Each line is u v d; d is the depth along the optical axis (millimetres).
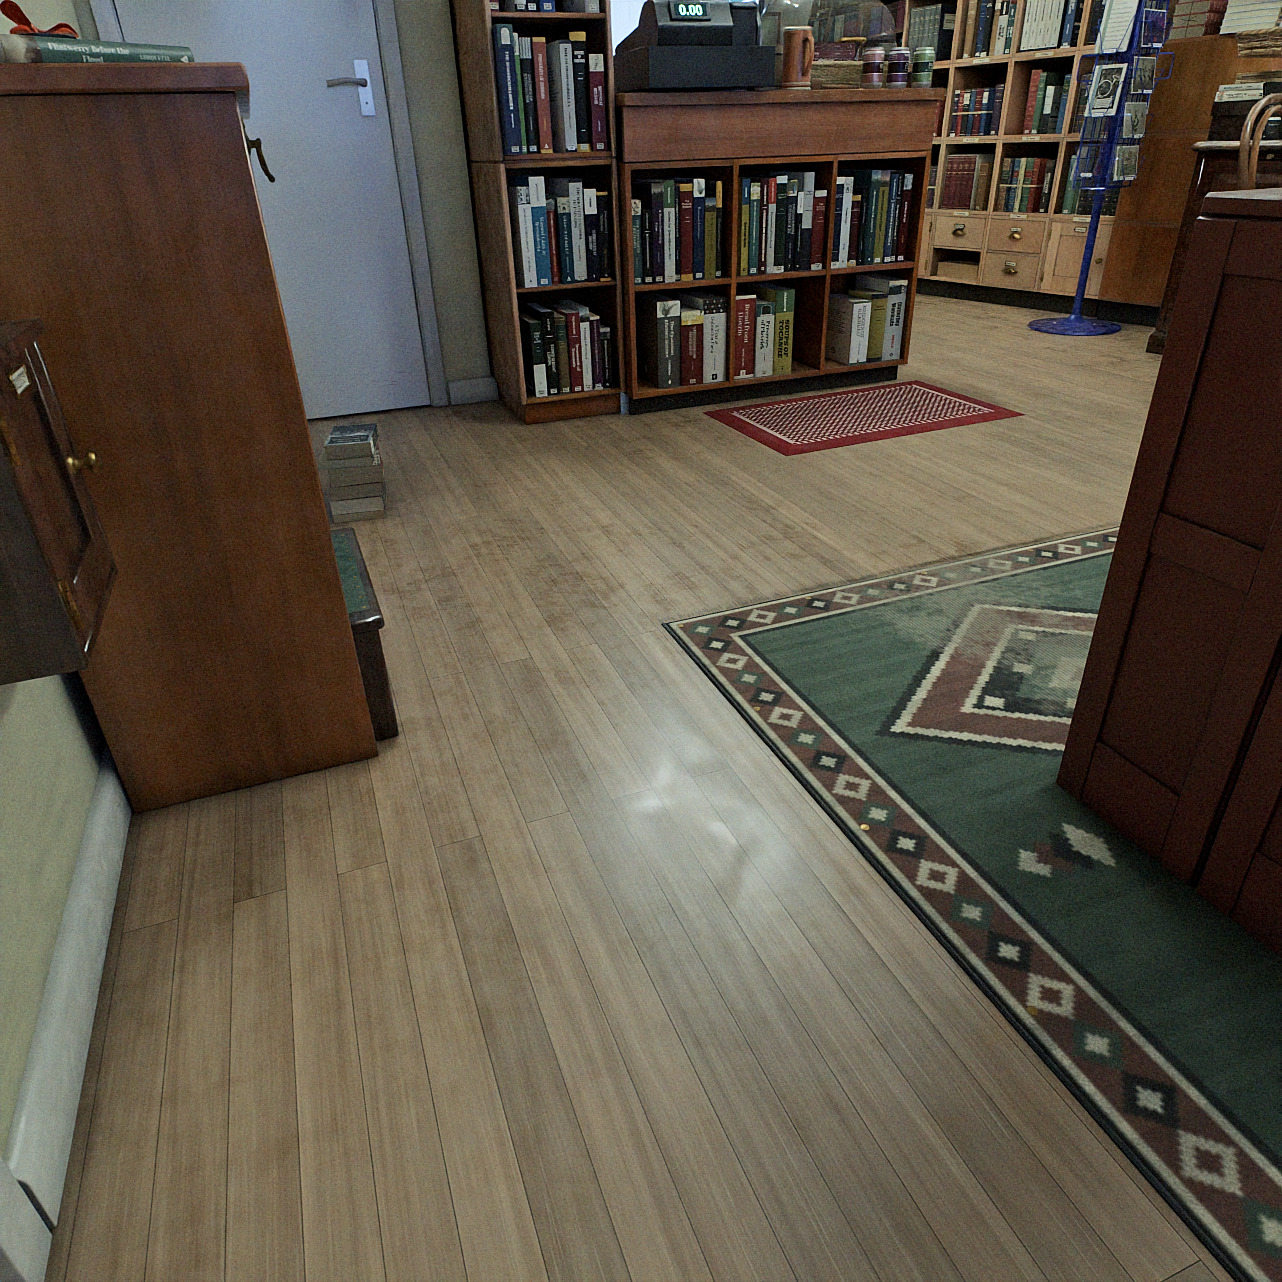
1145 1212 775
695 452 2697
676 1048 928
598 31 2617
